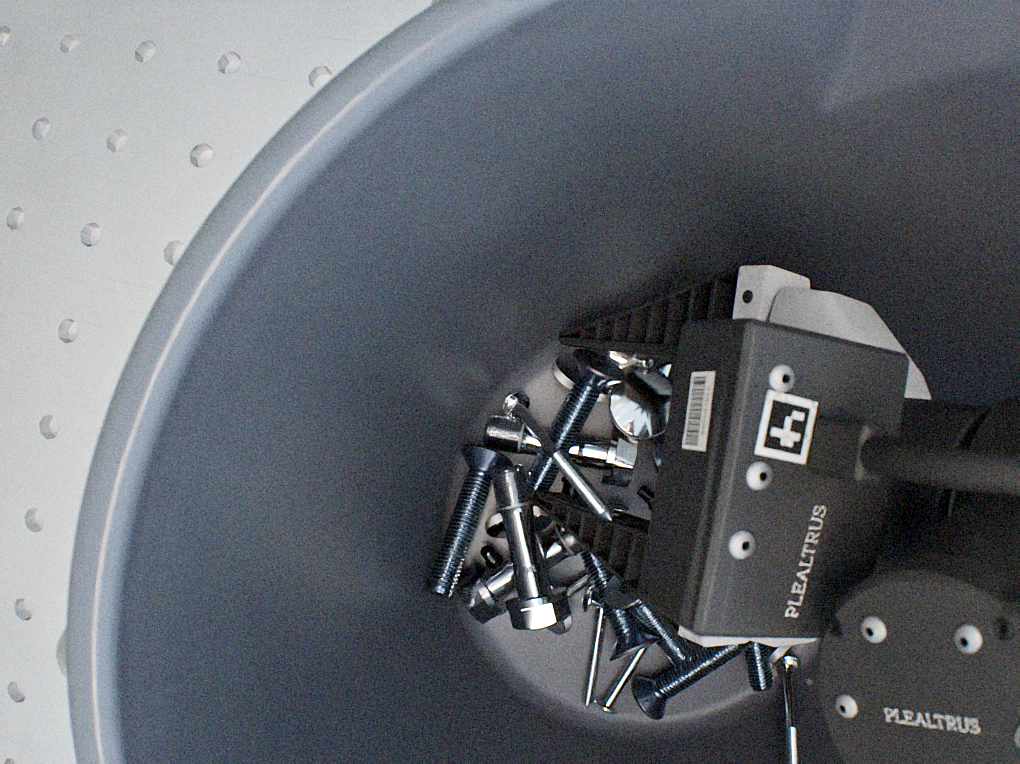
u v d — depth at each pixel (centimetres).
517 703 39.0
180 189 41.9
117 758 14.0
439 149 17.1
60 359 41.6
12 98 42.2
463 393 36.8
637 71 18.5
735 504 17.6
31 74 42.2
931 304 29.7
